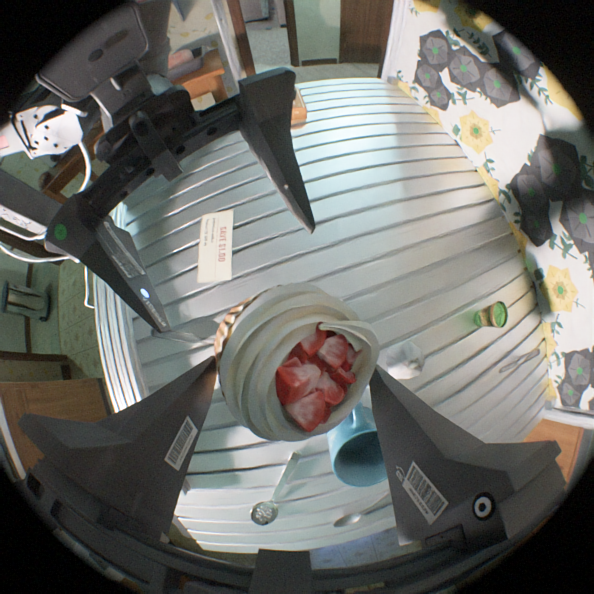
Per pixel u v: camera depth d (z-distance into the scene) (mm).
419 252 350
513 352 298
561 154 119
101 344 329
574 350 188
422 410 60
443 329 323
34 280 1354
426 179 376
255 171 401
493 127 253
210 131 100
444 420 53
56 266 1323
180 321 356
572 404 165
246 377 70
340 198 377
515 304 315
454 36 143
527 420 259
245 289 358
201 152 426
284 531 270
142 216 416
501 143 258
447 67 243
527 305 311
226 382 69
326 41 1237
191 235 384
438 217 359
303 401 71
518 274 336
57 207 198
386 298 340
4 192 81
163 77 82
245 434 316
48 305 1219
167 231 391
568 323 211
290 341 73
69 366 1130
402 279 356
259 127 84
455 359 312
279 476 297
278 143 86
